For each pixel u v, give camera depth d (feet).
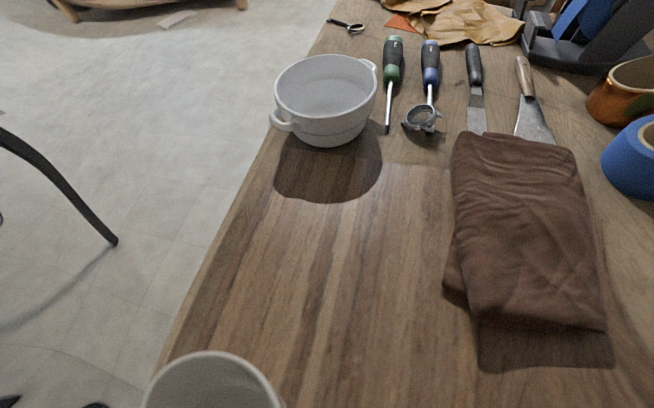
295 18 8.164
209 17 8.774
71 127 6.663
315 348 0.955
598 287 0.898
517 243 0.995
